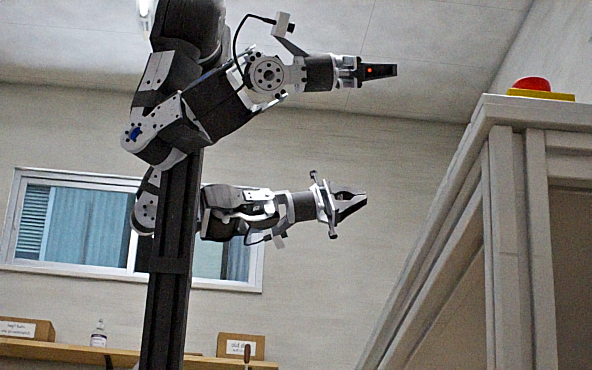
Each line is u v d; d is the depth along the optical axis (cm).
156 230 154.8
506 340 76.7
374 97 472.0
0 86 473.3
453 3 401.5
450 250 99.6
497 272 79.6
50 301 429.0
